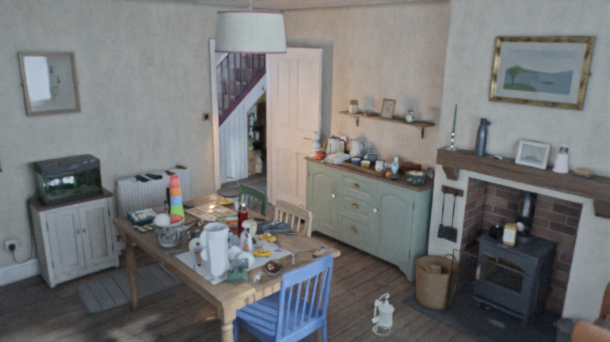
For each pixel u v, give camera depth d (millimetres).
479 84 3369
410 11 4083
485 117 3379
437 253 3895
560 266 3491
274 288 2679
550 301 3593
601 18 2743
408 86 4232
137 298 3678
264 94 8054
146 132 4486
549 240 3519
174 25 4463
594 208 2878
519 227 3421
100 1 3955
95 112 4114
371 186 4169
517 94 3170
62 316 3438
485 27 3265
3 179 3720
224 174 6687
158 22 4347
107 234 4072
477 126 3436
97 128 4154
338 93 4894
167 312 3511
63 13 3777
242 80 6561
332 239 4857
